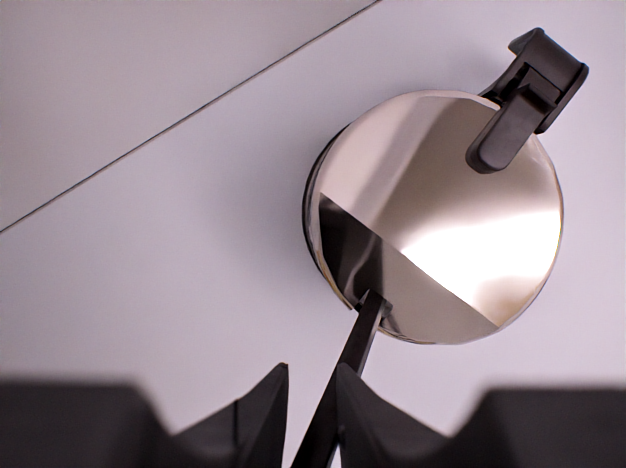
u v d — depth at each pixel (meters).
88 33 0.130
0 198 0.208
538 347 0.257
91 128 0.192
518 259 0.179
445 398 0.260
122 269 0.254
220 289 0.255
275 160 0.249
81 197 0.251
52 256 0.254
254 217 0.251
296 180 0.250
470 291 0.176
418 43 0.244
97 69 0.151
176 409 0.260
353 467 0.097
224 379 0.259
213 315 0.256
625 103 0.246
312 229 0.175
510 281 0.179
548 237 0.180
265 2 0.173
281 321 0.256
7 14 0.106
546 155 0.178
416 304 0.176
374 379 0.259
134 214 0.252
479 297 0.177
